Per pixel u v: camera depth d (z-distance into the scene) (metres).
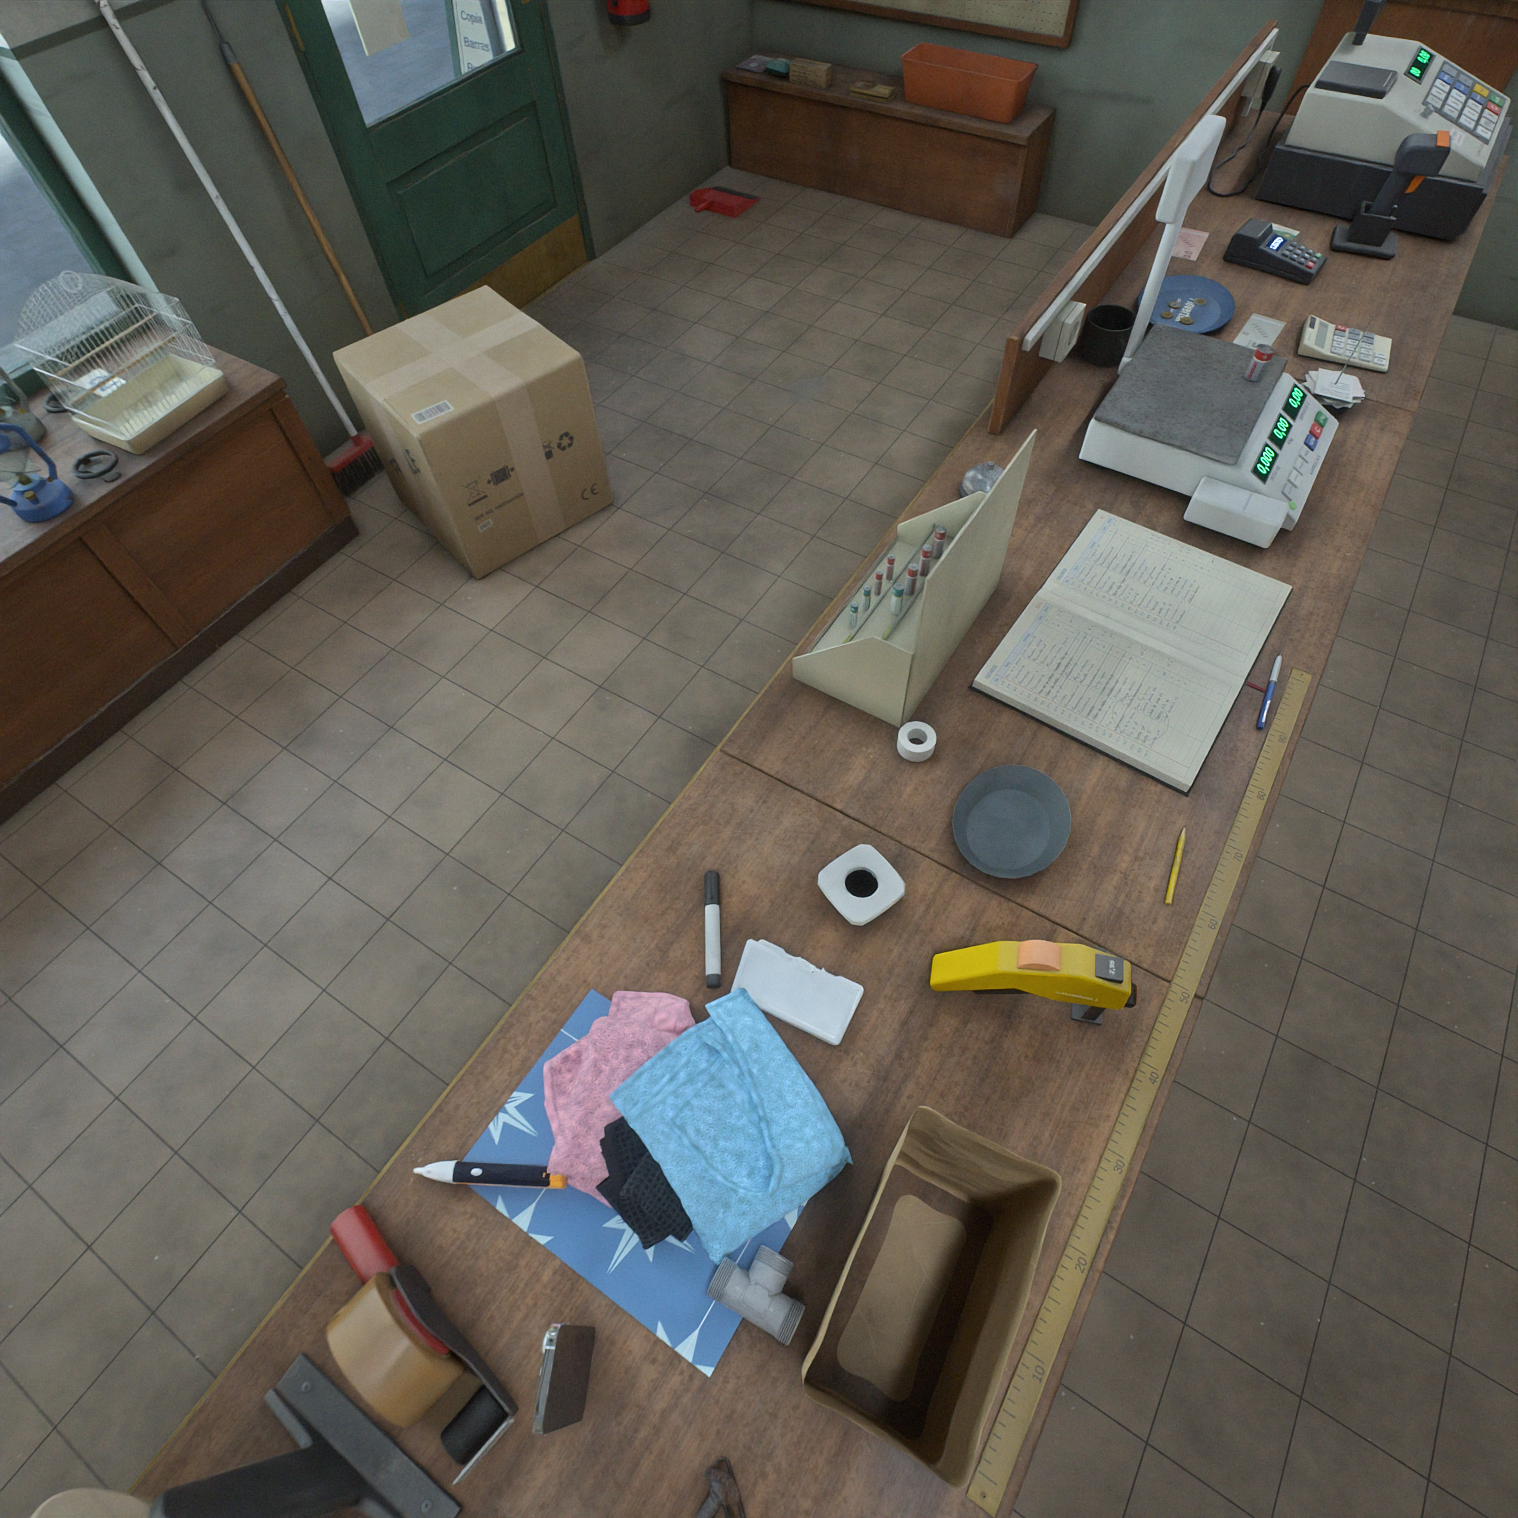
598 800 2.195
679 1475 0.738
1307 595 1.263
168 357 2.303
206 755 2.317
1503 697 2.266
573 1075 0.918
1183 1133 1.717
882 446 2.918
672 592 2.581
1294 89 2.905
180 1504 0.548
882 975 0.975
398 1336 0.694
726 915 1.022
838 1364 0.777
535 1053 0.941
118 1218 1.702
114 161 2.149
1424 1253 1.588
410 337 2.448
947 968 0.933
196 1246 1.670
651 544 2.697
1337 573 1.285
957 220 3.710
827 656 1.131
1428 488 2.717
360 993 1.939
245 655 2.509
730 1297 0.781
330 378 2.886
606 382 3.178
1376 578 2.514
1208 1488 1.418
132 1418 1.524
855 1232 0.835
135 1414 1.527
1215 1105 1.743
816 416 3.021
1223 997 1.862
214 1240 1.675
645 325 3.378
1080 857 1.046
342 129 2.584
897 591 1.156
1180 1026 0.930
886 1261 0.820
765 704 1.189
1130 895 1.016
